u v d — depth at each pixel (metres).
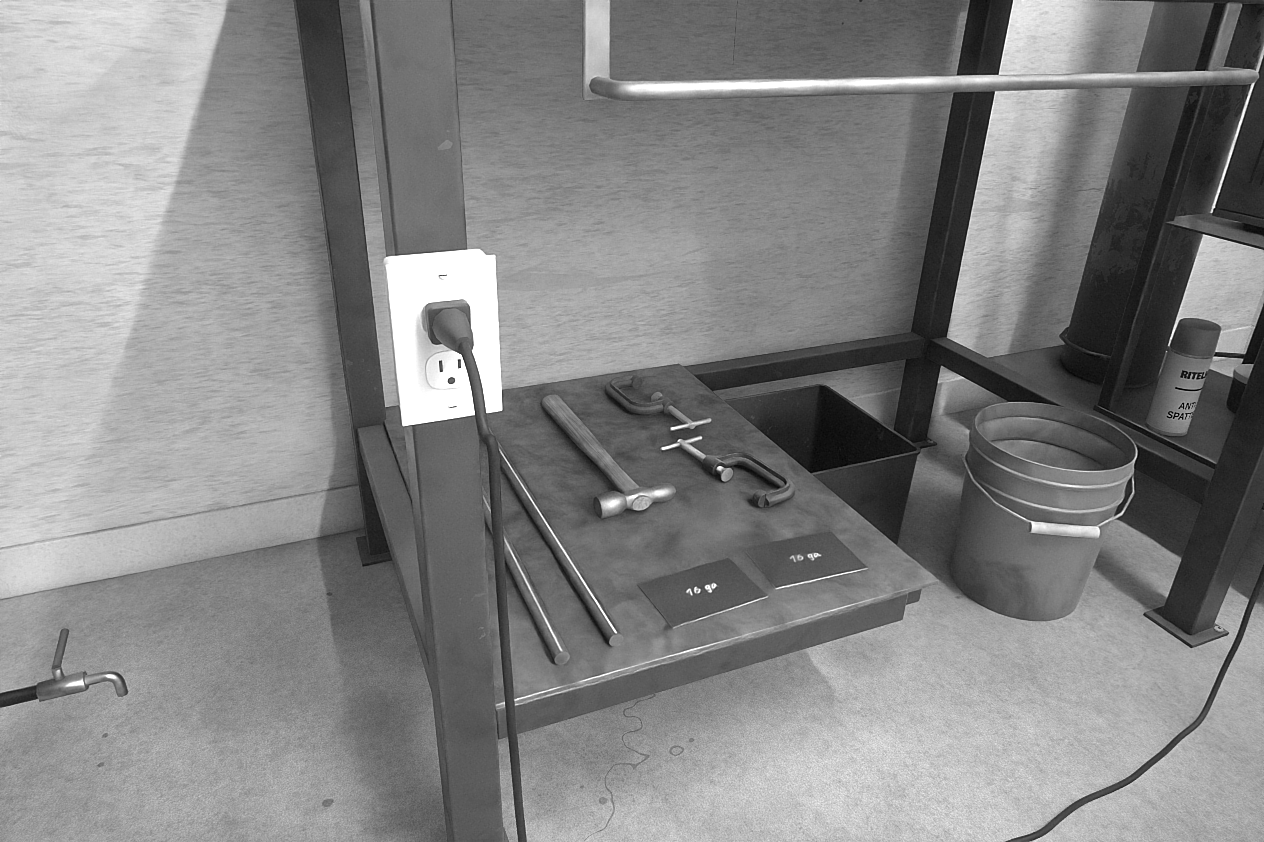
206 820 0.958
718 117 1.426
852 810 0.987
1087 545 1.231
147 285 1.197
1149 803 1.005
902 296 1.745
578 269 1.441
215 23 1.101
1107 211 1.611
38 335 1.170
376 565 1.384
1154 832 0.970
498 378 0.614
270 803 0.979
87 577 1.324
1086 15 1.632
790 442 1.594
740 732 1.088
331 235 1.164
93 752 1.039
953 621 1.290
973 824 0.974
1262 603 1.344
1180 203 1.521
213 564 1.377
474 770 0.809
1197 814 0.992
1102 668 1.206
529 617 0.903
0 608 1.271
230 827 0.951
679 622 0.899
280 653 1.198
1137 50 1.717
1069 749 1.074
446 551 0.695
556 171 1.357
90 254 1.154
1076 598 1.296
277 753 1.043
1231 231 1.342
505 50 1.251
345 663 1.183
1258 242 1.284
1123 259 1.595
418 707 1.114
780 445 1.588
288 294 1.276
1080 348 1.694
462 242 0.595
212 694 1.127
